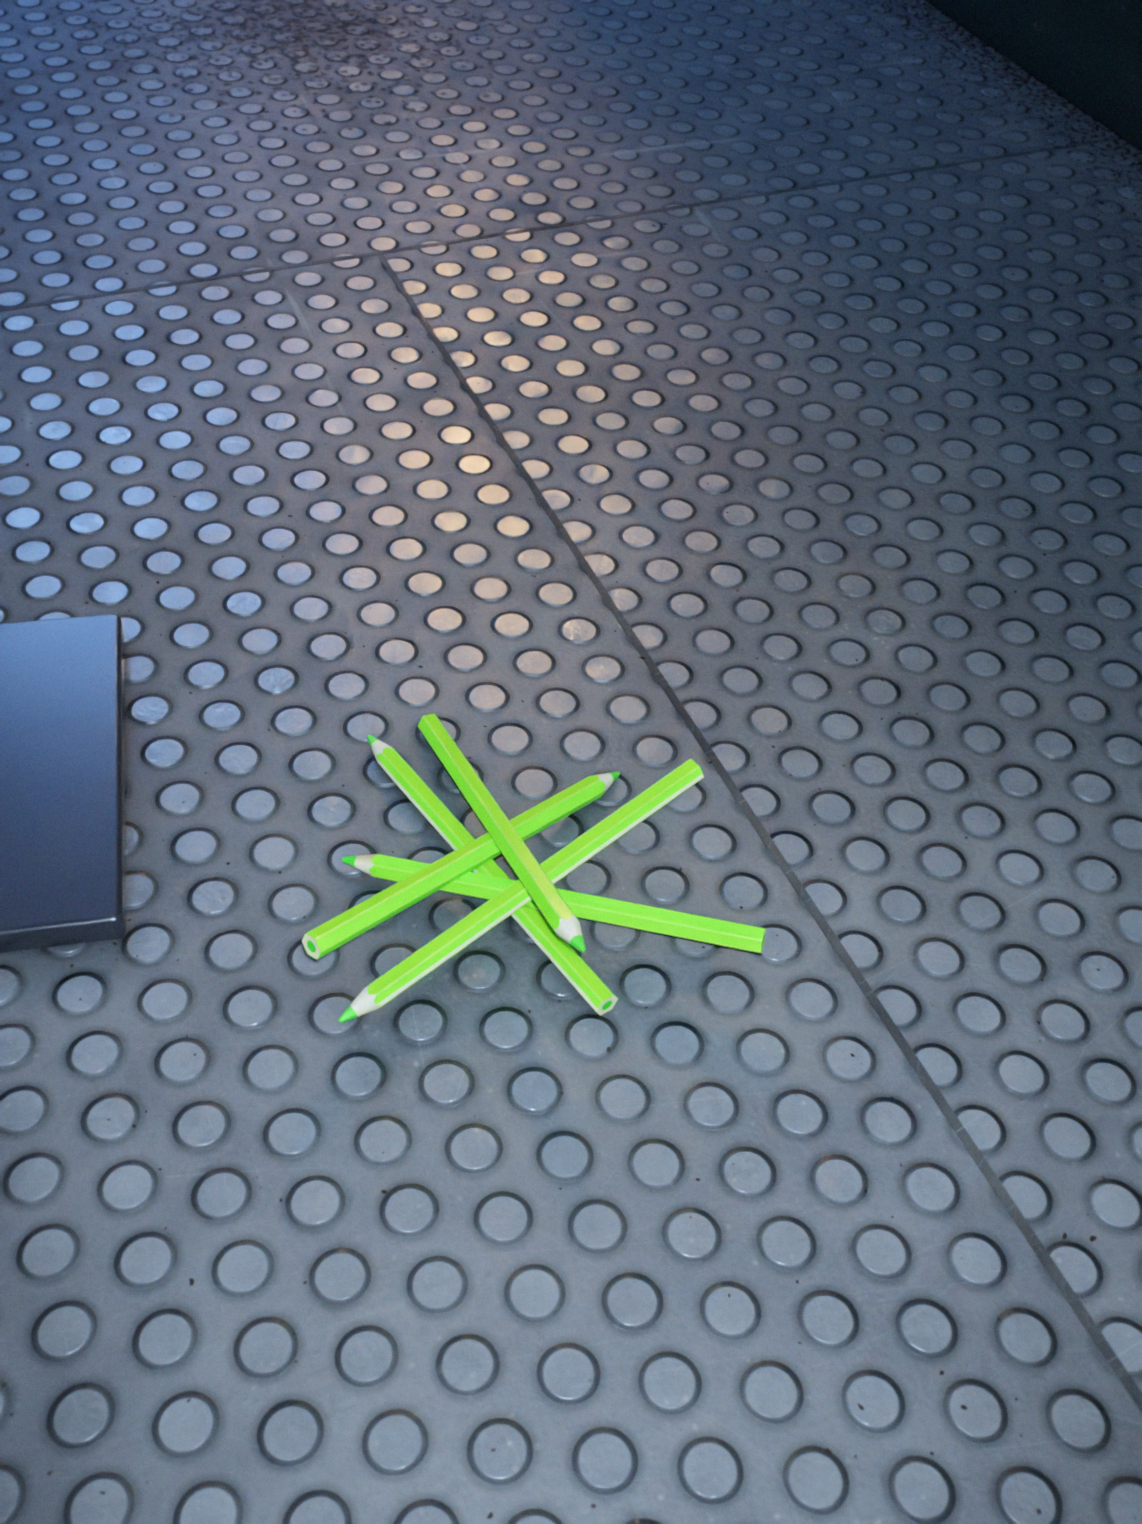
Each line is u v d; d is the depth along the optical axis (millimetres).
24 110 1116
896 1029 603
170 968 606
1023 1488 487
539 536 806
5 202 1022
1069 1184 561
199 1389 495
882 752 709
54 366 893
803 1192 553
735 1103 577
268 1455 482
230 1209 538
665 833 668
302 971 609
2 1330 505
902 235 1053
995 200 1095
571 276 993
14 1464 477
